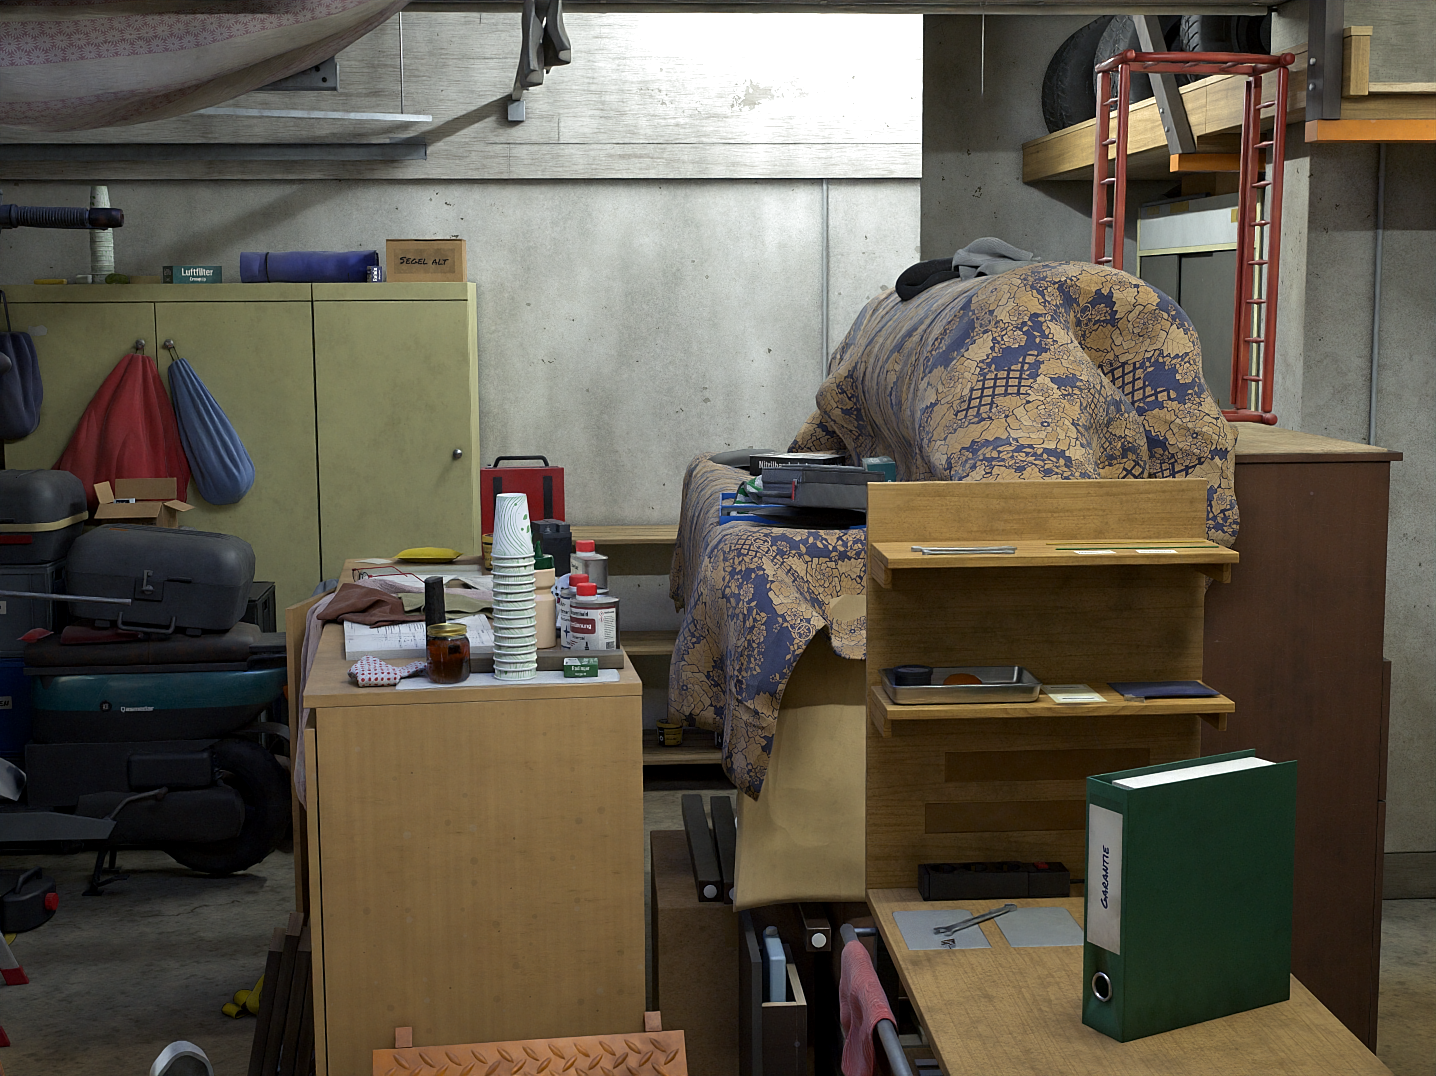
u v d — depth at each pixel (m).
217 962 5.043
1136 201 7.978
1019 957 2.626
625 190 6.849
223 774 5.639
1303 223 5.263
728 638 3.578
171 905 5.519
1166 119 5.750
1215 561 2.728
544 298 6.879
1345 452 3.925
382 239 6.815
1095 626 2.901
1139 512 2.883
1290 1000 2.460
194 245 6.774
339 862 3.379
